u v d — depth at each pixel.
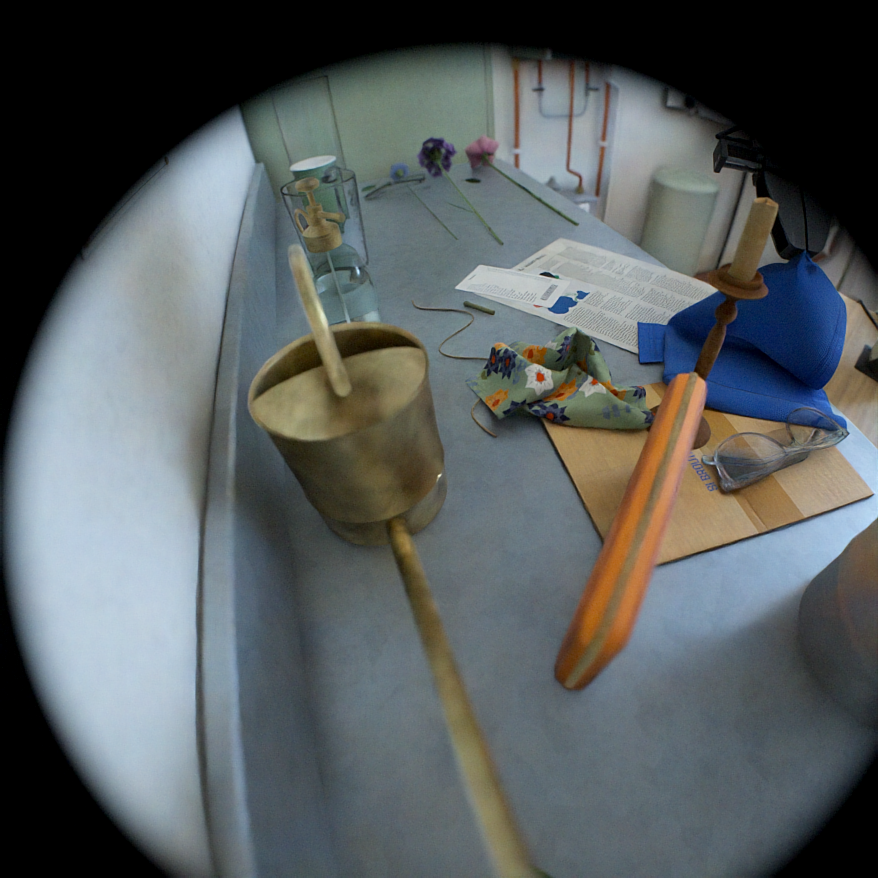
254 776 0.162
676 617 0.270
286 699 0.222
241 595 0.210
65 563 0.121
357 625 0.282
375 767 0.232
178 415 0.234
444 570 0.301
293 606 0.282
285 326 0.507
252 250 0.468
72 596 0.121
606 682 0.251
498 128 1.403
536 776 0.224
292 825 0.176
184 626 0.182
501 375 0.394
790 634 0.256
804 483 0.317
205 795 0.152
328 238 0.387
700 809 0.207
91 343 0.161
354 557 0.312
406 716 0.247
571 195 1.582
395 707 0.250
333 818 0.217
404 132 0.816
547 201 0.699
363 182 0.846
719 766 0.218
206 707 0.169
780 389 0.373
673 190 1.536
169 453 0.213
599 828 0.207
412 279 0.550
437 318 0.489
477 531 0.318
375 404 0.224
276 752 0.189
